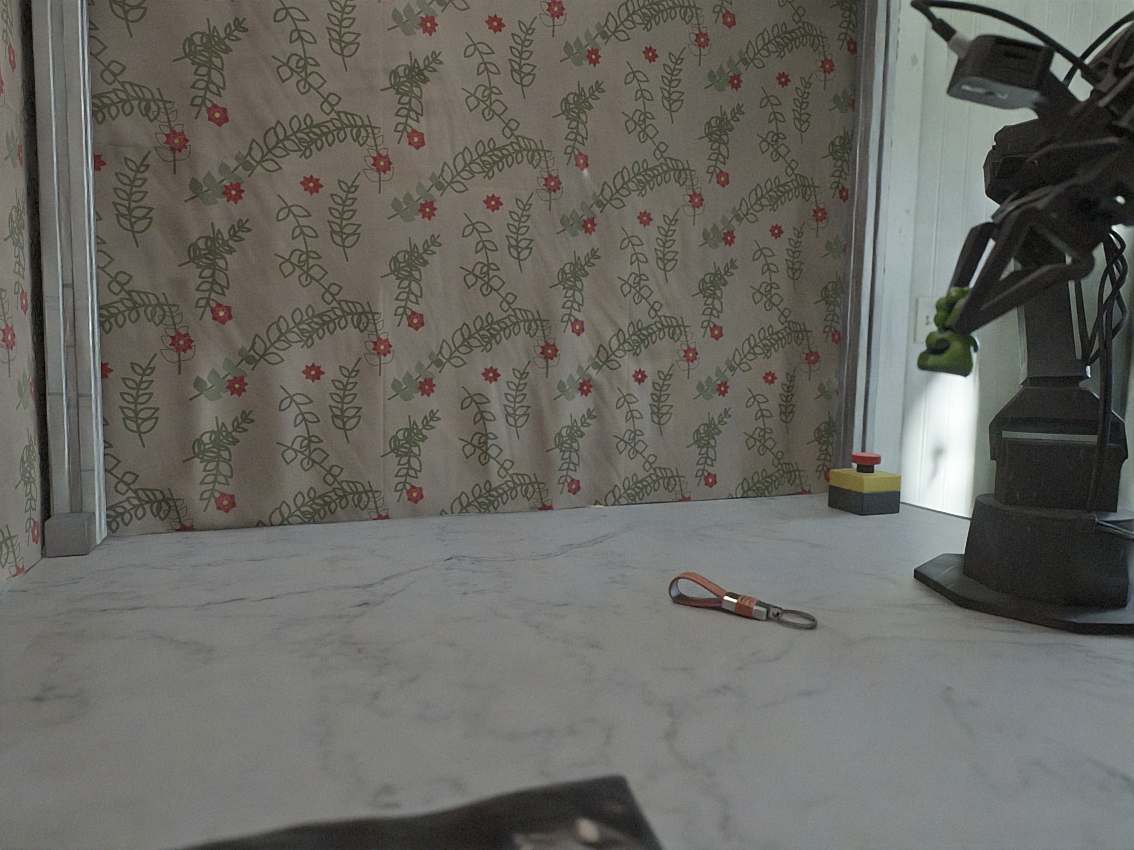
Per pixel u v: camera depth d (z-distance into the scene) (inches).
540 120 37.63
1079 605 24.39
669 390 41.97
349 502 35.71
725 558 30.64
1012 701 18.20
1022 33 75.80
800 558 30.91
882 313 72.44
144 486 32.52
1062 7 77.22
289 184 33.44
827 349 45.40
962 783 14.41
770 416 44.40
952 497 78.53
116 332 31.50
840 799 13.79
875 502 39.88
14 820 12.64
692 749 15.43
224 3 32.01
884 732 16.32
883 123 43.44
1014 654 21.16
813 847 12.41
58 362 29.35
